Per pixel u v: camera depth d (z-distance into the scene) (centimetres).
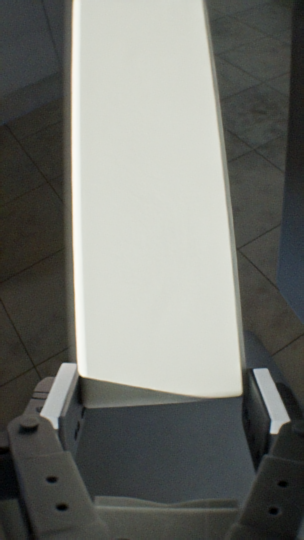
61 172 177.8
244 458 59.9
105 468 61.4
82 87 17.6
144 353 16.0
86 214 16.7
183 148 17.5
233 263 16.9
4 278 149.8
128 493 59.0
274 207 153.7
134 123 17.5
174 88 17.9
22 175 180.0
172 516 9.5
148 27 18.4
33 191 173.3
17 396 124.4
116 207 16.8
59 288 144.6
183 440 62.5
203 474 59.4
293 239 50.8
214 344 16.3
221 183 17.4
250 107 188.7
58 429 13.3
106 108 17.5
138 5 18.6
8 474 12.0
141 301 16.3
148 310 16.3
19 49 180.2
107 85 17.7
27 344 134.0
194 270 16.7
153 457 61.6
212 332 16.3
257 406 14.6
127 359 15.9
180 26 18.5
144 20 18.5
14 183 177.8
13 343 134.7
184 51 18.3
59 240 156.6
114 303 16.2
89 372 15.7
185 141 17.6
